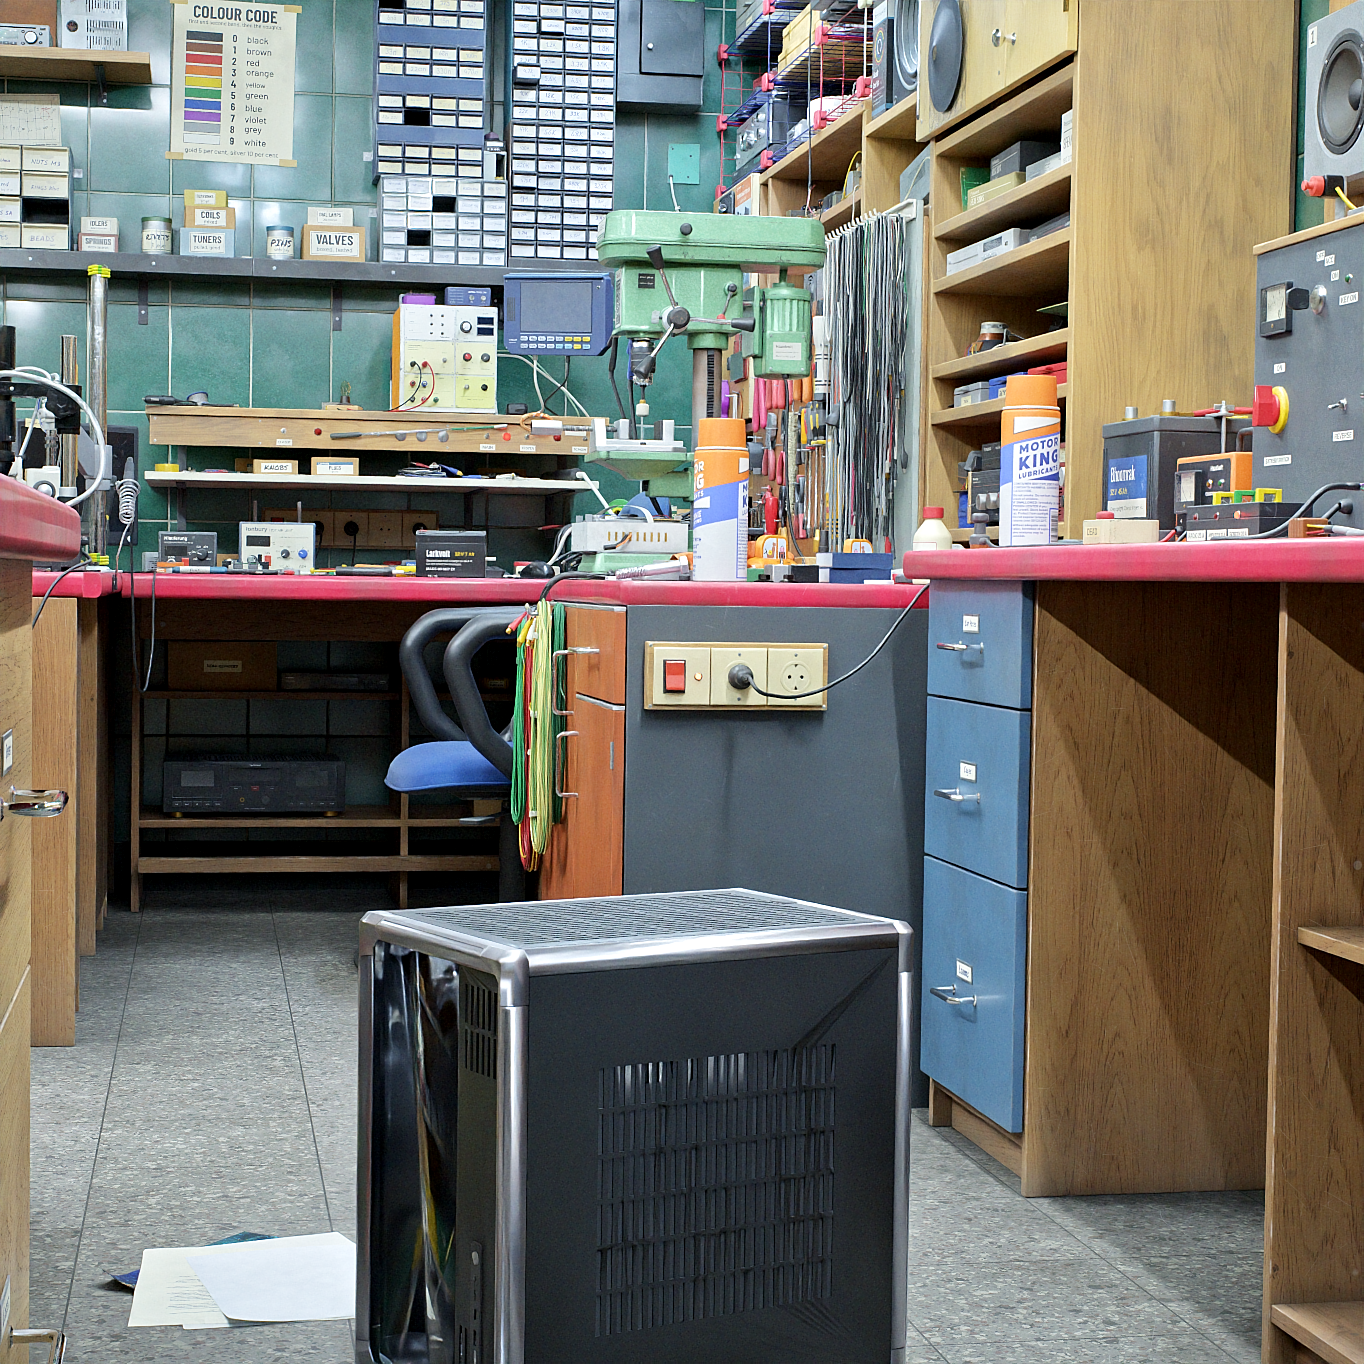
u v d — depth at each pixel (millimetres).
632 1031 2234
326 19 6275
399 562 6226
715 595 3720
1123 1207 3224
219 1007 4611
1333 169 3539
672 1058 2257
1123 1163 3290
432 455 6370
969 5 4274
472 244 6206
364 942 2413
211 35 6221
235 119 6240
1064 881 3259
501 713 6435
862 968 2366
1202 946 3298
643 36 6265
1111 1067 3282
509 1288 2178
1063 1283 2868
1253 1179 3326
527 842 4336
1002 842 3312
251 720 6317
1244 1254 3005
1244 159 3849
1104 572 2846
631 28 6275
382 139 6158
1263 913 3312
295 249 6284
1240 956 3309
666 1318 2265
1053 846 3254
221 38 6226
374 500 6347
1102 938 3272
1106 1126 3284
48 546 1516
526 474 6417
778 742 3750
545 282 5900
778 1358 2333
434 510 6377
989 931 3364
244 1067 4054
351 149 6300
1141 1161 3295
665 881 3727
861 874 3783
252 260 6103
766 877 3755
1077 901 3263
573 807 4099
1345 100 3547
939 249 4559
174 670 6007
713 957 2277
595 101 6250
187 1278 2827
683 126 6456
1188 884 3291
